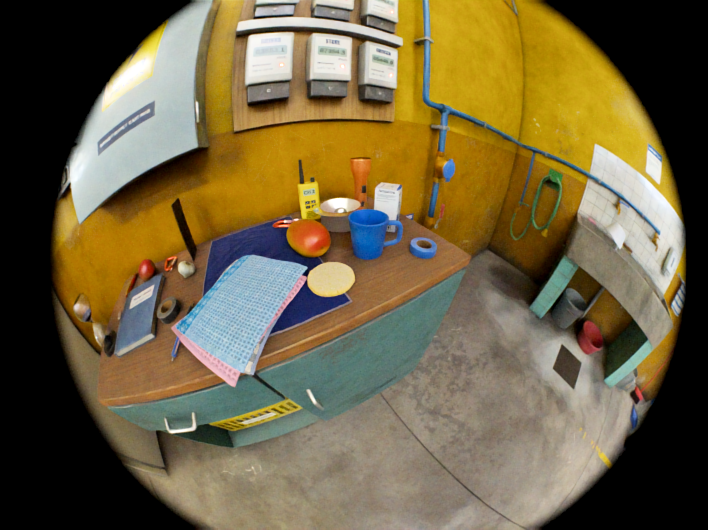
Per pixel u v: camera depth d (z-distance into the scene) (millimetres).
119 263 266
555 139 862
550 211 1185
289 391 316
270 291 299
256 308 269
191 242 396
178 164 310
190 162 332
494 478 369
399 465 537
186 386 164
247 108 336
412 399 816
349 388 489
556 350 898
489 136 940
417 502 356
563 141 804
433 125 681
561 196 1039
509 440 528
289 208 600
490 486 335
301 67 331
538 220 1323
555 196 1092
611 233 534
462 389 833
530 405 654
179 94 145
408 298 355
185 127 204
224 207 468
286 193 565
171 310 241
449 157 863
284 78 303
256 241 463
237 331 231
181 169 324
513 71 670
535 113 890
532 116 932
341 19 230
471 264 1712
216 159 379
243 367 197
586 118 483
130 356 144
